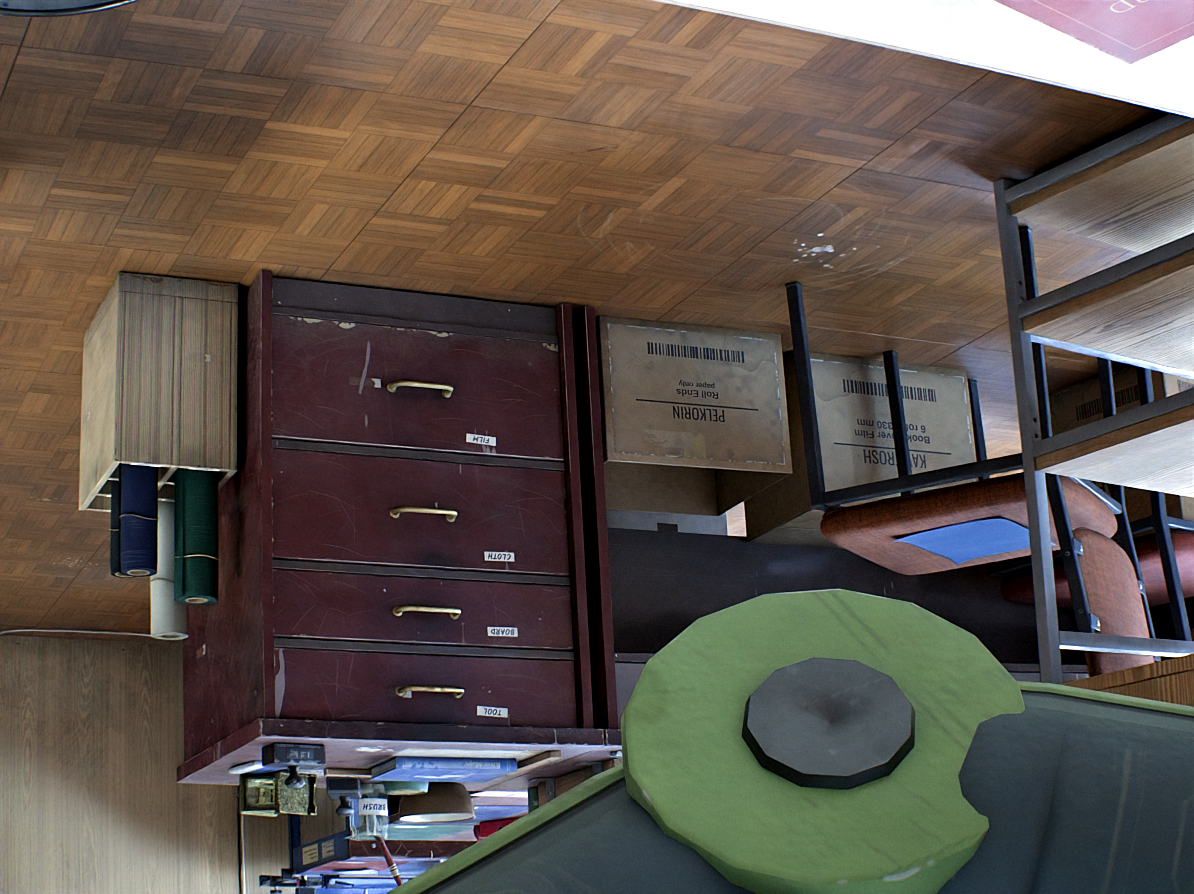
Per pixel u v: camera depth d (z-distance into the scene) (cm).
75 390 373.1
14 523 462.0
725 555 383.6
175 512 315.6
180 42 247.1
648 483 378.7
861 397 377.2
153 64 252.1
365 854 521.9
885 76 267.8
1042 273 341.7
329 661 307.7
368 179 291.4
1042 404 312.2
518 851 6.5
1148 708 6.9
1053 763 6.6
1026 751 6.6
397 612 314.4
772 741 6.7
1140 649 292.8
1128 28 95.3
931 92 272.9
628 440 345.5
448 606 319.2
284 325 321.4
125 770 587.7
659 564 376.8
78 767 581.5
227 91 261.2
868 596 7.3
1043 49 102.8
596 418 339.4
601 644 328.1
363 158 284.3
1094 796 6.4
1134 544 359.9
